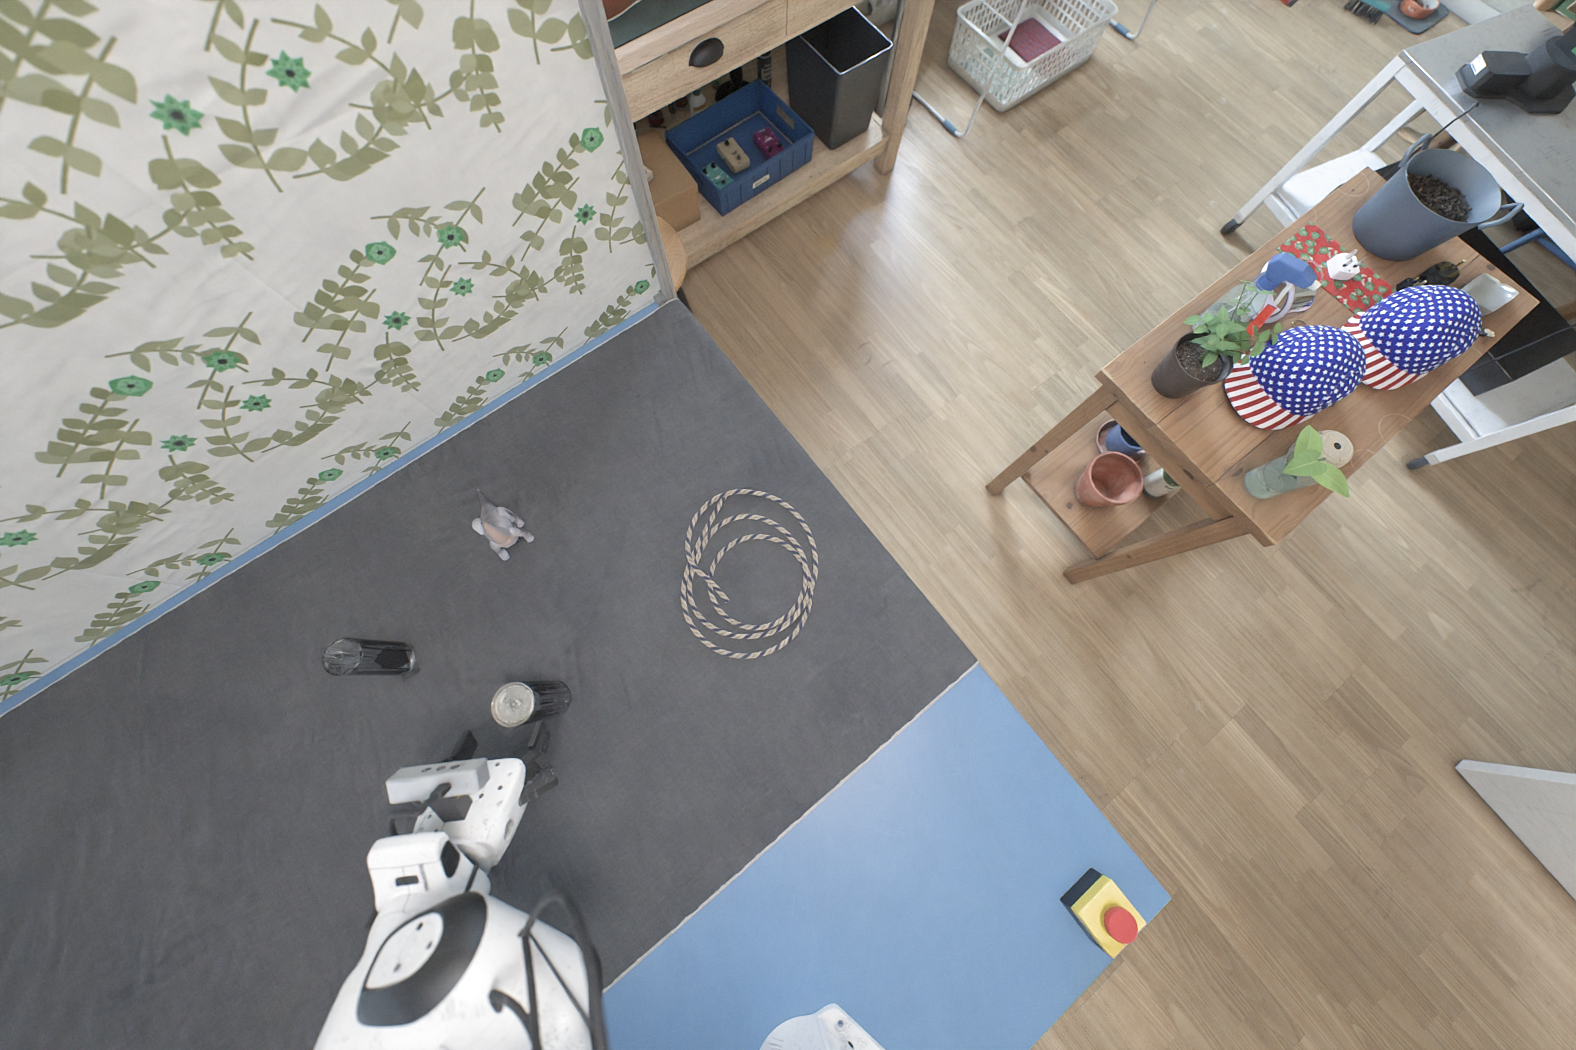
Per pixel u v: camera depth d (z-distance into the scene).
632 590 0.946
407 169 0.644
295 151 0.567
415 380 0.888
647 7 1.252
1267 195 2.015
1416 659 1.772
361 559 0.949
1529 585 1.847
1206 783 1.659
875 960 0.810
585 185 0.804
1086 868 0.848
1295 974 1.532
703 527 0.978
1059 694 1.719
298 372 0.755
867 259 2.138
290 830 0.837
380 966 0.452
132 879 0.815
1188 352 1.085
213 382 0.696
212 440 0.755
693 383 1.054
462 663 0.907
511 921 0.480
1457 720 1.725
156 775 0.853
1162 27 2.513
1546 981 1.541
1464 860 1.619
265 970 0.789
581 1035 0.469
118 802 0.842
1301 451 0.982
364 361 0.805
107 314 0.576
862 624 0.939
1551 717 1.733
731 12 1.289
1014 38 2.452
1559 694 1.753
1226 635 1.779
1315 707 1.725
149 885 0.814
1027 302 2.101
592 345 1.072
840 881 0.836
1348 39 2.519
